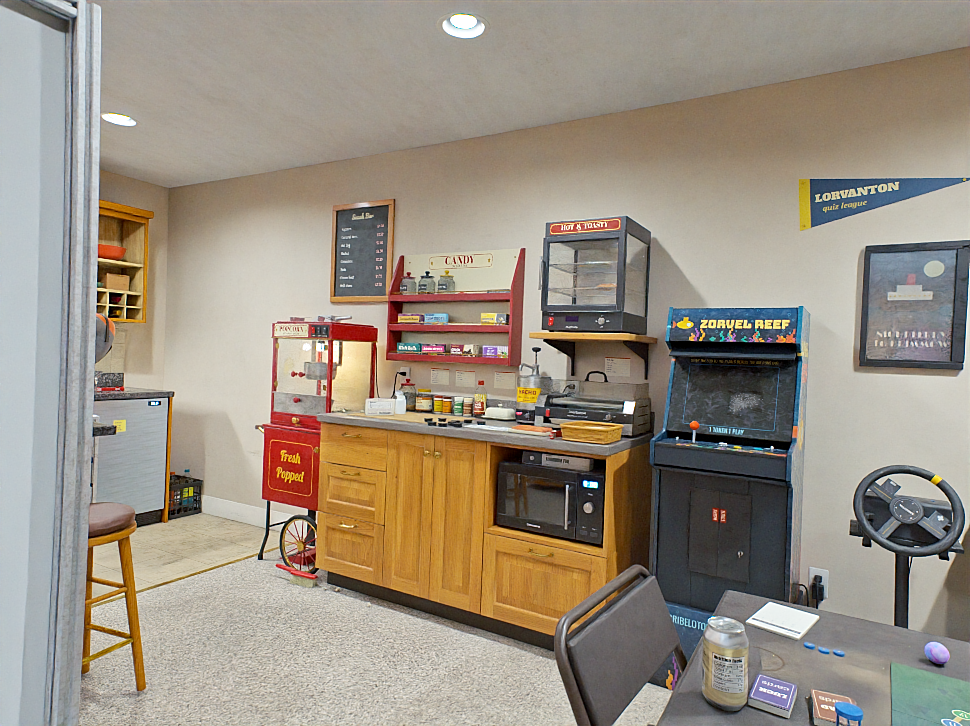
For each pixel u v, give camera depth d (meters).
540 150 3.266
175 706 2.173
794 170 2.658
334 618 2.897
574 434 2.509
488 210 3.425
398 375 3.737
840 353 2.565
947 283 2.385
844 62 2.509
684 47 2.418
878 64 2.514
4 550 0.558
